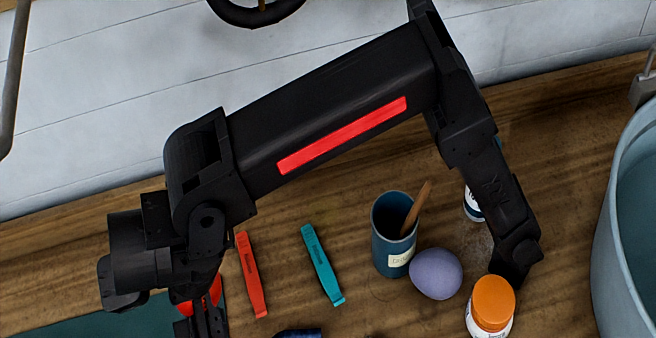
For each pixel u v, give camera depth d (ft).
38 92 2.375
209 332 2.147
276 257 2.953
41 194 2.758
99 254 2.900
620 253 2.455
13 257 2.841
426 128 3.262
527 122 3.429
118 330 2.706
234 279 2.885
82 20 2.237
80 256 2.887
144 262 1.715
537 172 3.270
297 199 3.114
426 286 2.777
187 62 2.572
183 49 2.519
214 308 2.159
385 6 2.737
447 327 2.830
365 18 2.747
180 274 1.786
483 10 2.944
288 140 1.648
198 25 2.465
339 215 3.083
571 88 3.430
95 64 2.399
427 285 2.772
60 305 2.754
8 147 1.388
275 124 1.665
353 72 1.707
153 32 2.406
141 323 2.732
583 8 3.150
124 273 1.691
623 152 2.898
